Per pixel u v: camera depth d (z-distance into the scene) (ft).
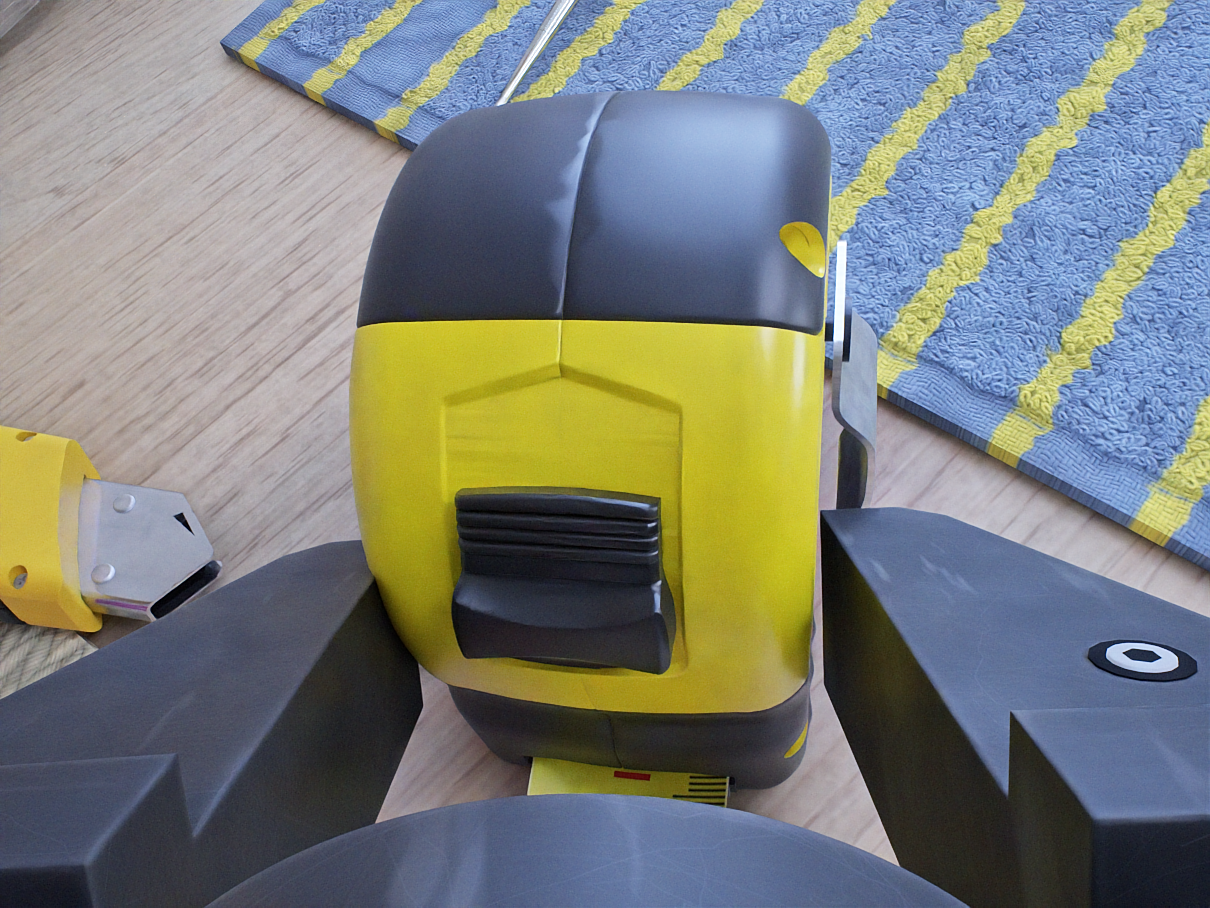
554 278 0.367
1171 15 0.722
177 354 0.762
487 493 0.367
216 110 0.877
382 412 0.382
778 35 0.780
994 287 0.648
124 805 0.216
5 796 0.224
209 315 0.773
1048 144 0.690
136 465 0.722
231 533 0.683
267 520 0.683
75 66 0.939
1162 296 0.624
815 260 0.378
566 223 0.373
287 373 0.735
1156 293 0.626
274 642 0.357
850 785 0.544
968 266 0.658
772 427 0.354
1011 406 0.609
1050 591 0.349
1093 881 0.189
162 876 0.226
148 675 0.339
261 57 0.876
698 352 0.354
